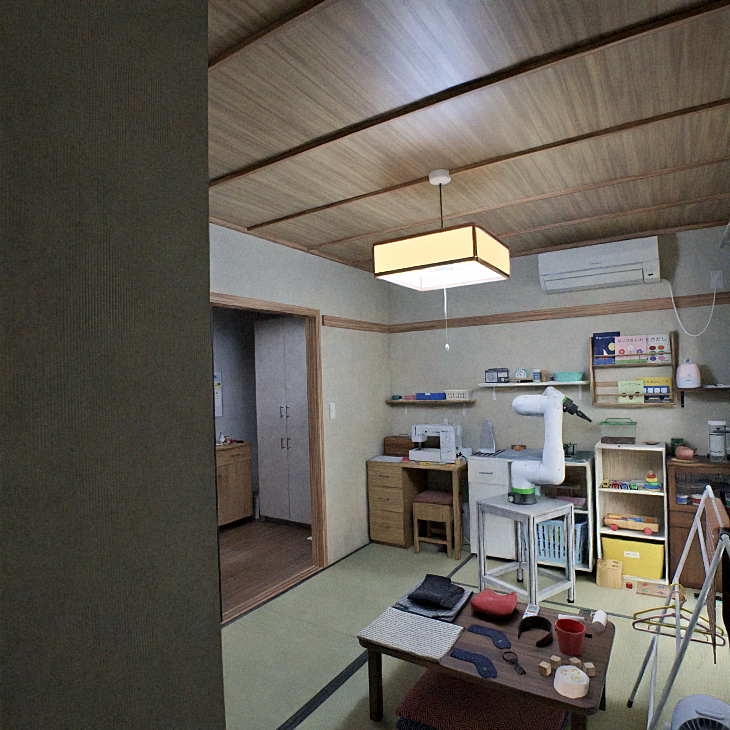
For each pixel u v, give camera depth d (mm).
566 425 3589
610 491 3389
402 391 4362
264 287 3097
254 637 2544
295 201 2555
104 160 409
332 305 3716
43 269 365
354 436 3893
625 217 2969
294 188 2379
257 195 2450
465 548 3784
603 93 1611
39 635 349
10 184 346
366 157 2066
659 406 3251
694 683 1985
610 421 3363
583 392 3524
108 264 410
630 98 1641
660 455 3218
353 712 1930
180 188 475
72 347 382
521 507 2770
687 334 3161
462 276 2451
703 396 3109
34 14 361
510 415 3823
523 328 3769
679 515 2899
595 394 3406
